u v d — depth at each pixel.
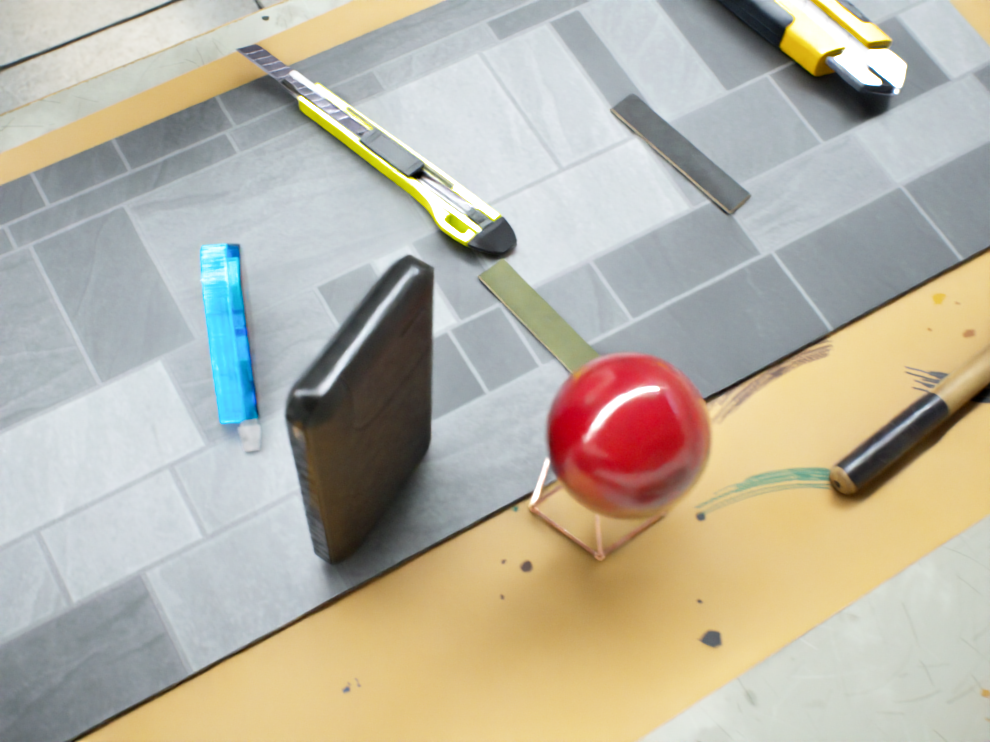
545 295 0.580
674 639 0.519
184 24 1.721
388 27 0.639
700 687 0.511
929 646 0.523
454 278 0.581
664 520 0.540
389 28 0.639
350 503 0.473
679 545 0.536
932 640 0.525
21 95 1.660
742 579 0.531
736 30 0.649
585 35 0.643
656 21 0.649
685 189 0.607
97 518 0.526
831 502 0.547
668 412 0.454
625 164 0.612
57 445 0.538
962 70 0.645
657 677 0.512
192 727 0.495
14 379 0.550
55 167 0.596
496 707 0.504
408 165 0.590
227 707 0.499
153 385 0.552
